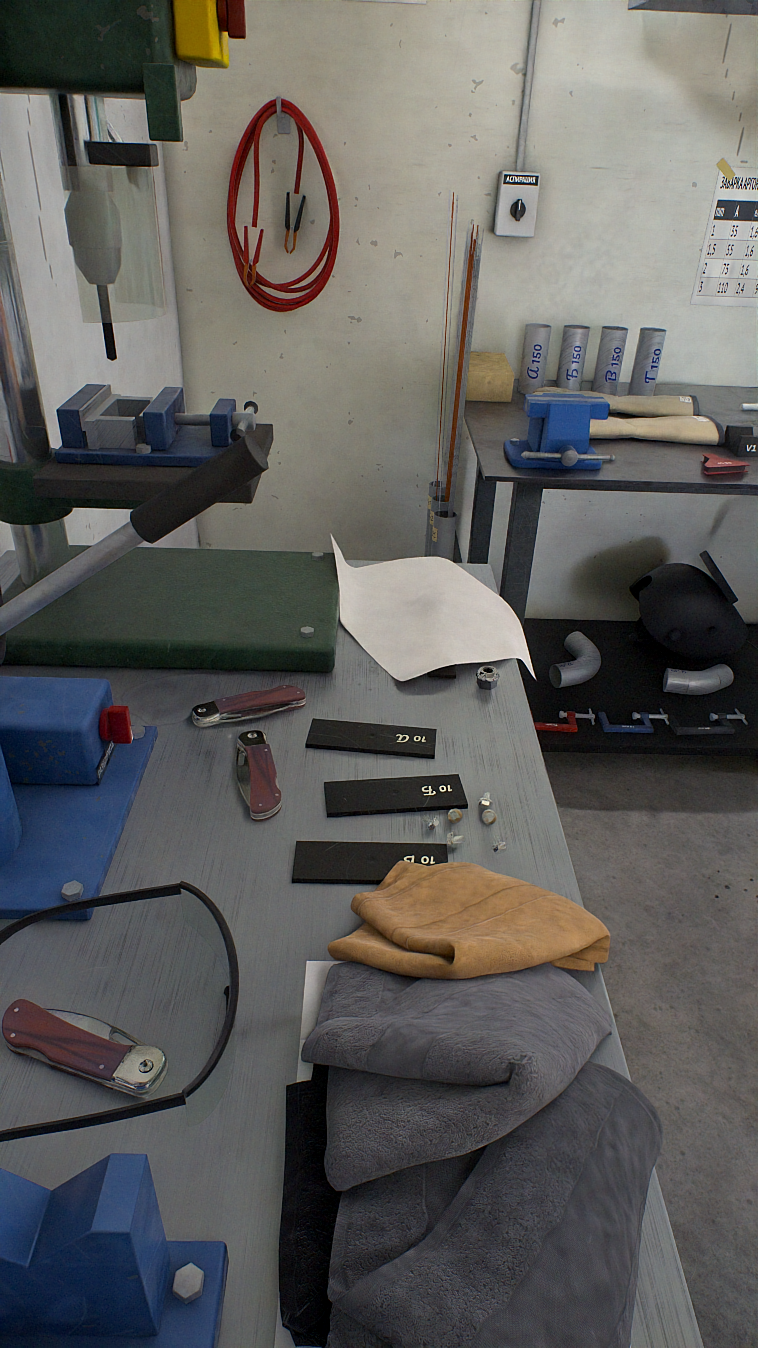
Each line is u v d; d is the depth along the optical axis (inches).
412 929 21.92
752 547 96.53
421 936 21.26
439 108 73.34
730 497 93.19
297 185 75.04
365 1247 14.86
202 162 75.36
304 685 33.64
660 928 68.68
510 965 20.27
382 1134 15.88
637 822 79.46
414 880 23.78
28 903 23.07
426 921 22.39
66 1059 19.17
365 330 83.26
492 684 33.75
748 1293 46.82
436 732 31.27
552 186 76.66
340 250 79.35
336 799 27.59
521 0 69.35
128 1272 13.22
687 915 69.96
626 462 61.91
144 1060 19.20
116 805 26.56
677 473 60.20
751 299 82.01
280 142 74.59
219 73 71.83
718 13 65.87
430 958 20.07
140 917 23.39
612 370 76.87
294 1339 14.98
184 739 30.35
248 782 27.98
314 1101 18.37
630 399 73.06
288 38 70.57
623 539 95.82
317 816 27.15
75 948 22.43
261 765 28.40
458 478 91.68
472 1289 13.81
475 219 78.05
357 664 35.13
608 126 74.19
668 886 72.66
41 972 21.75
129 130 64.63
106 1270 13.18
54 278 50.12
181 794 27.81
